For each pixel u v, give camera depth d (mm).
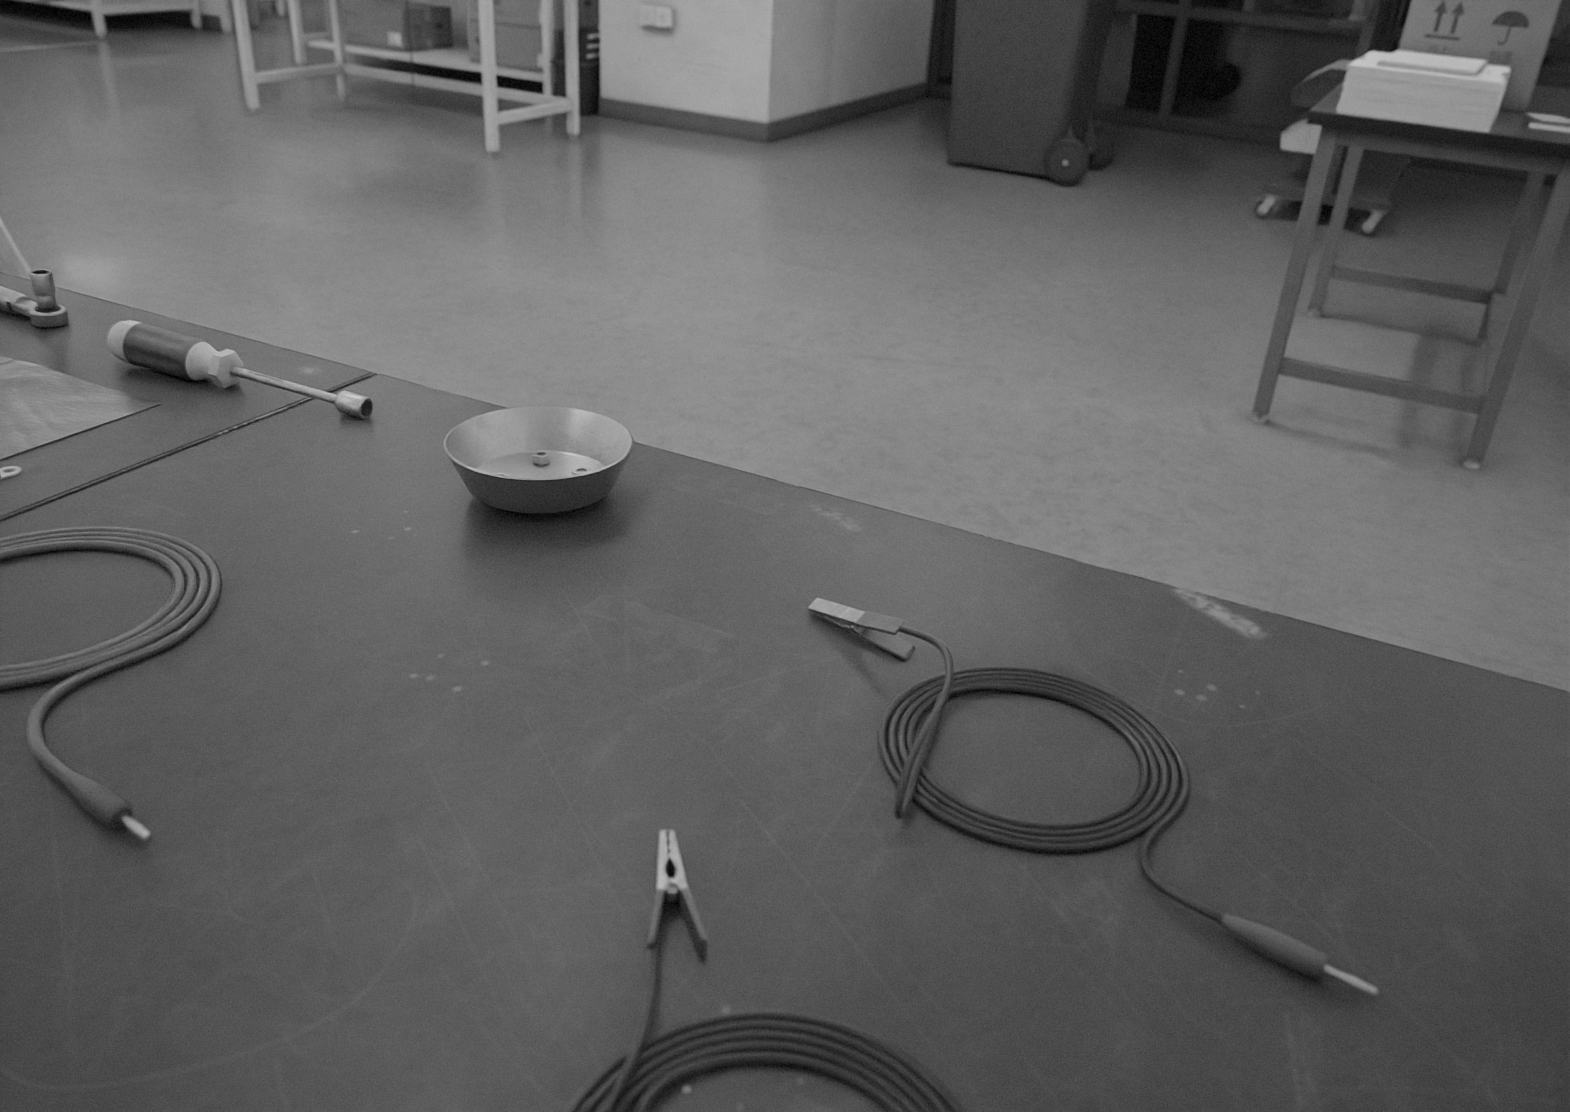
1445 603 2453
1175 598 713
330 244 4108
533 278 3929
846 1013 436
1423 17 3112
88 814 497
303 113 6026
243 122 5743
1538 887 518
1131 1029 438
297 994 427
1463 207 5904
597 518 751
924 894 490
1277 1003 453
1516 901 510
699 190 5153
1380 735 607
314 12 9548
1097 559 2517
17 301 979
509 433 799
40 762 523
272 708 566
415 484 774
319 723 559
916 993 446
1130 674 639
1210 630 684
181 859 479
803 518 769
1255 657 662
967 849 515
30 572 654
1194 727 602
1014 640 661
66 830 489
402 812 511
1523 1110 420
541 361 3289
